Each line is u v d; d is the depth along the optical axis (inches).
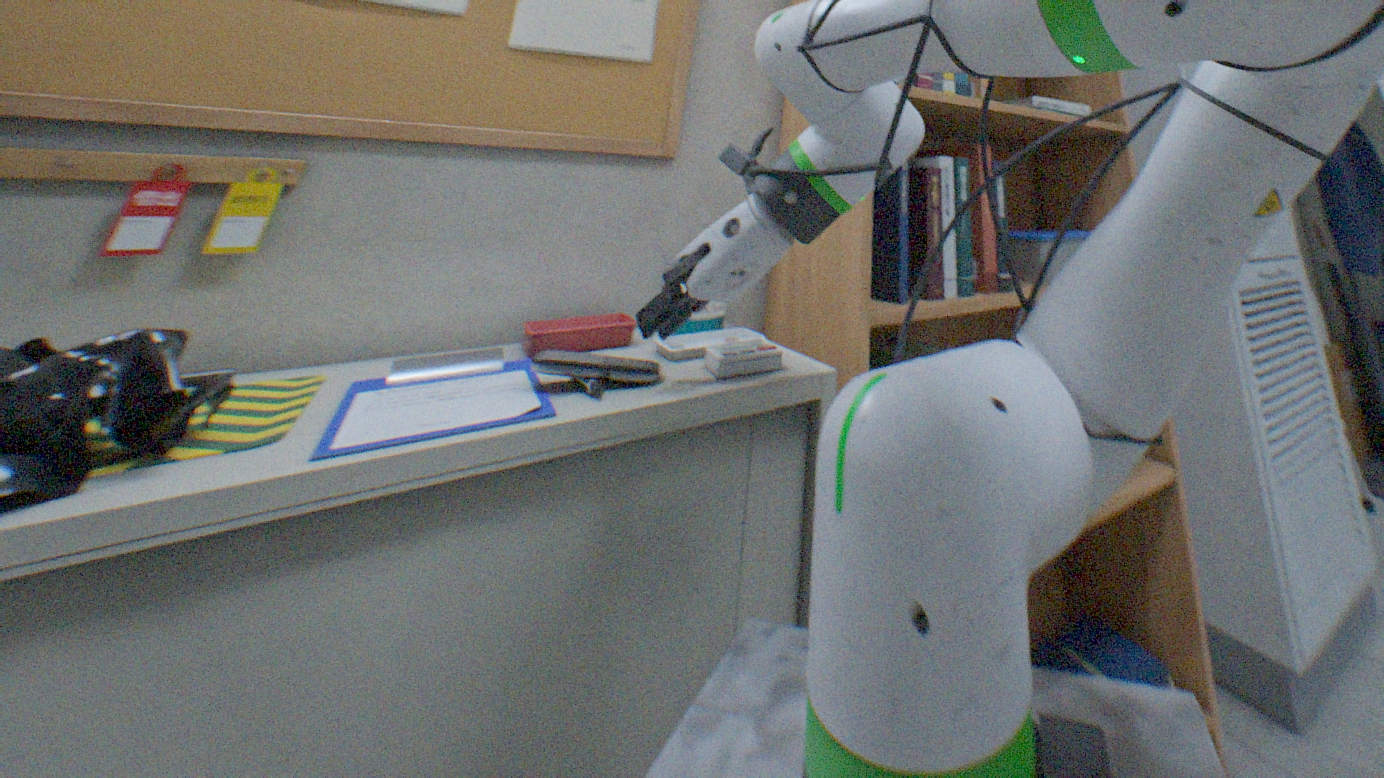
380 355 26.21
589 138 33.70
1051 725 12.69
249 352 23.87
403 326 26.95
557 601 18.02
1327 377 57.39
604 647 18.40
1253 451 45.45
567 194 32.69
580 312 31.45
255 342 24.04
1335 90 14.77
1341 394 85.95
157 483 14.33
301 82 26.87
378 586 15.85
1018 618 12.26
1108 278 16.95
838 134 23.08
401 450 16.39
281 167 25.64
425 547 16.61
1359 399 88.17
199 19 25.41
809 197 22.80
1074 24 12.52
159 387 15.47
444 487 17.20
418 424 17.97
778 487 23.04
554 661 17.59
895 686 11.01
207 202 24.33
